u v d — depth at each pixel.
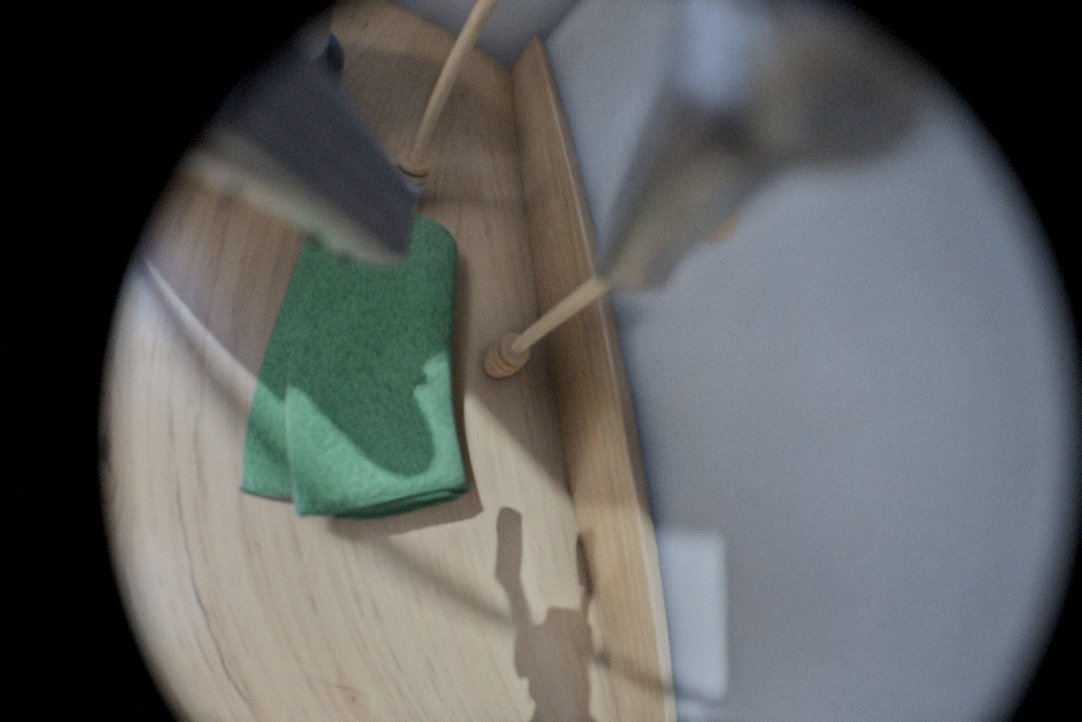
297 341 0.065
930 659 0.054
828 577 0.094
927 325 0.056
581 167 0.161
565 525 0.181
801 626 0.102
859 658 0.079
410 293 0.098
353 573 0.084
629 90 0.117
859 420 0.082
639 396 0.160
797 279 0.090
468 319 0.143
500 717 0.116
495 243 0.162
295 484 0.063
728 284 0.112
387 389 0.092
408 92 0.100
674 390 0.143
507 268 0.168
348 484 0.076
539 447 0.173
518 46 0.159
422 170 0.096
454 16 0.101
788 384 0.102
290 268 0.069
